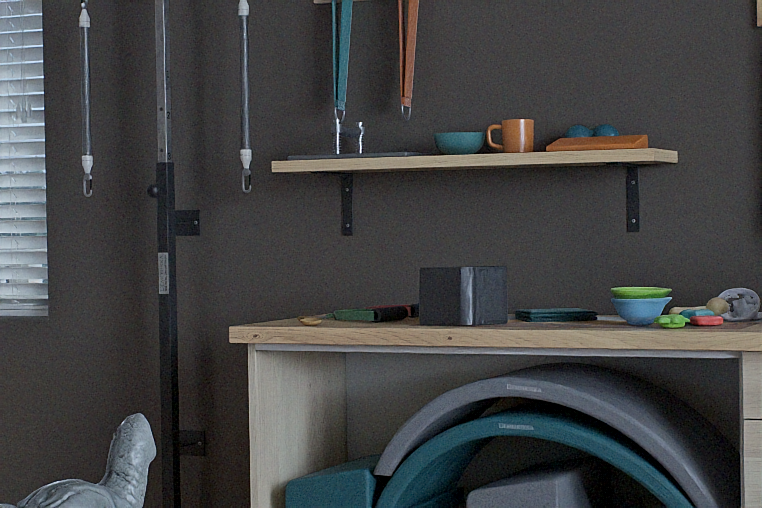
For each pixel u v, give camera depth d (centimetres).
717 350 319.8
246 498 415.9
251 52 412.2
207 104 417.5
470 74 389.3
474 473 388.8
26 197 449.5
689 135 369.1
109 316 430.6
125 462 154.9
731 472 345.4
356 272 402.3
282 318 410.6
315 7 404.9
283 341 352.0
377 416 398.4
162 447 412.7
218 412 418.4
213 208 417.6
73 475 436.2
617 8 374.9
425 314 347.4
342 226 403.5
